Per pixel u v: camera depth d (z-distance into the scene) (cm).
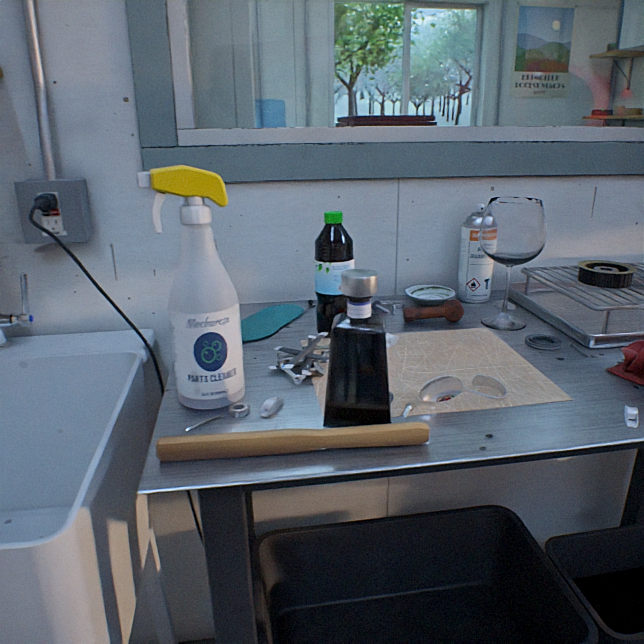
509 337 88.5
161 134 94.3
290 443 57.0
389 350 83.8
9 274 99.0
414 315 95.3
